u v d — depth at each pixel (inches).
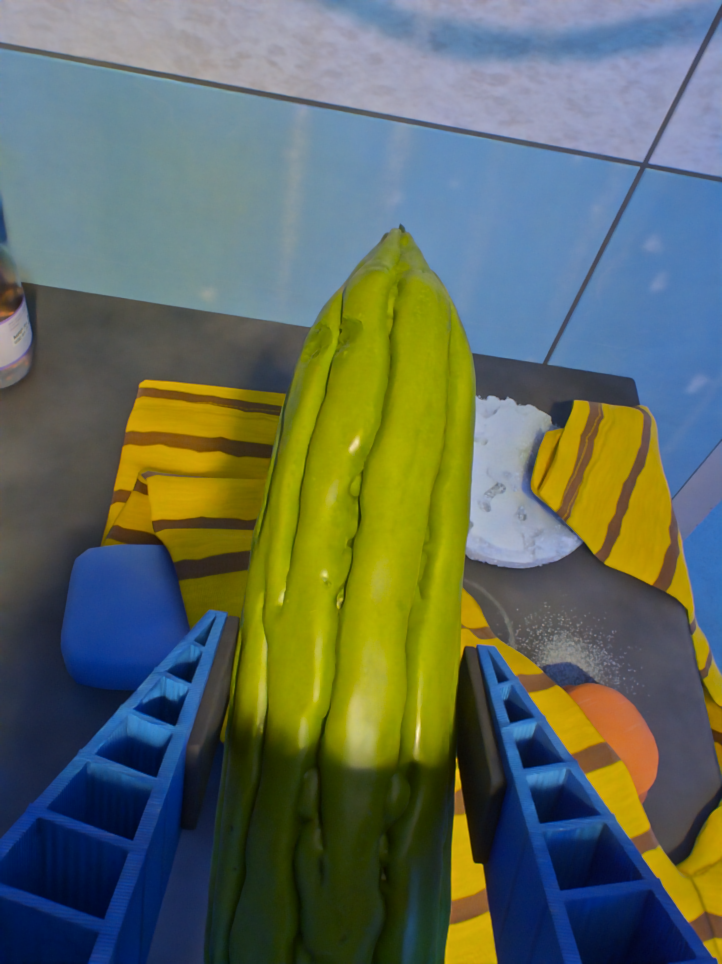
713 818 13.94
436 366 4.85
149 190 17.14
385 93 15.24
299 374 5.03
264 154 16.36
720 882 13.20
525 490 17.16
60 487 16.03
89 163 16.70
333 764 4.28
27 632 14.20
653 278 18.34
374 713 4.33
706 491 24.74
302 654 4.44
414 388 4.73
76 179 17.02
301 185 16.88
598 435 17.62
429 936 4.35
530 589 16.45
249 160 16.48
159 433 16.70
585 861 3.76
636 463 17.93
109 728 3.85
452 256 18.12
